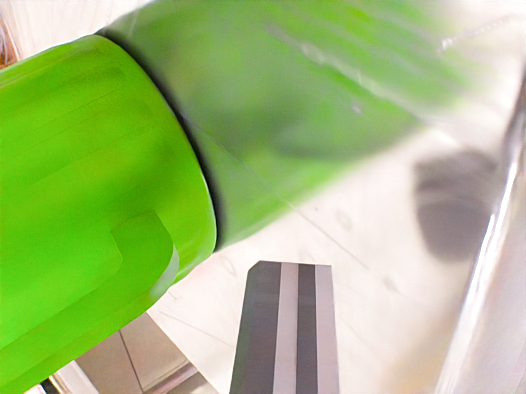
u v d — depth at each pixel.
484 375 0.146
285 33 0.126
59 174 0.166
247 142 0.159
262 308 0.115
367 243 0.139
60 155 0.166
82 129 0.170
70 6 0.208
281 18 0.124
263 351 0.103
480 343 0.130
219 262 0.213
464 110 0.099
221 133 0.167
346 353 0.173
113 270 0.176
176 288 0.265
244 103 0.151
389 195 0.125
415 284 0.132
